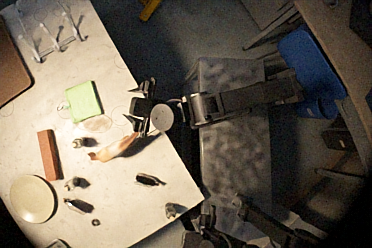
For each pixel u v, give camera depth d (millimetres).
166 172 738
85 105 721
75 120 712
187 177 745
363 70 980
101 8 1598
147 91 523
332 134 1512
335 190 1355
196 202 732
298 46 994
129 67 1538
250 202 694
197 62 940
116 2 1626
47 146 661
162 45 1611
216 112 427
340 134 1433
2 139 669
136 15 1629
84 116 716
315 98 1422
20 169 660
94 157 615
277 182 1530
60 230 640
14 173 653
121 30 1586
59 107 726
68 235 640
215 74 898
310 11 991
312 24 975
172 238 951
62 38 777
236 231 778
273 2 1422
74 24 795
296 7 1004
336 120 1664
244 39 1730
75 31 773
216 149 834
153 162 739
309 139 1643
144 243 931
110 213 681
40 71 740
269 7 1483
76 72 760
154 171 733
